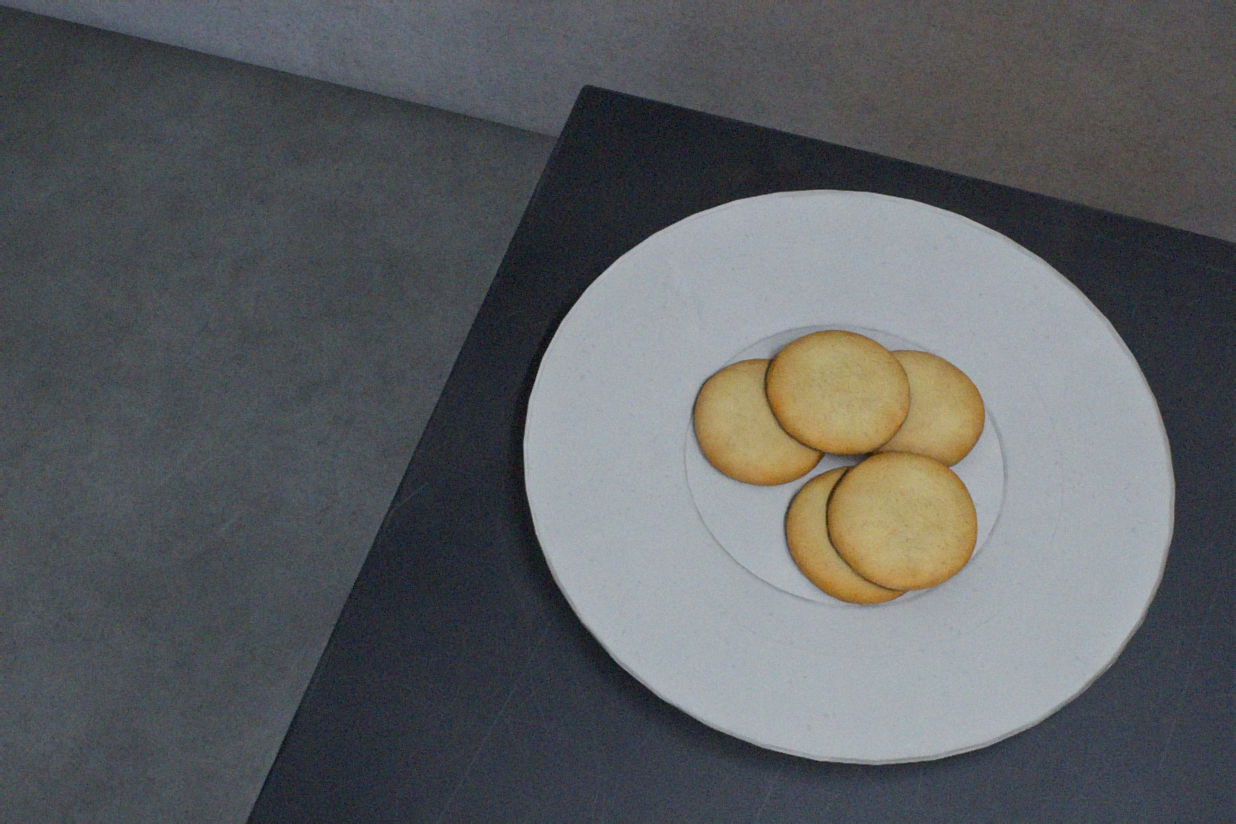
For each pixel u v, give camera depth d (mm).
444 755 466
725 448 510
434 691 477
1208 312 556
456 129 2254
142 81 2316
